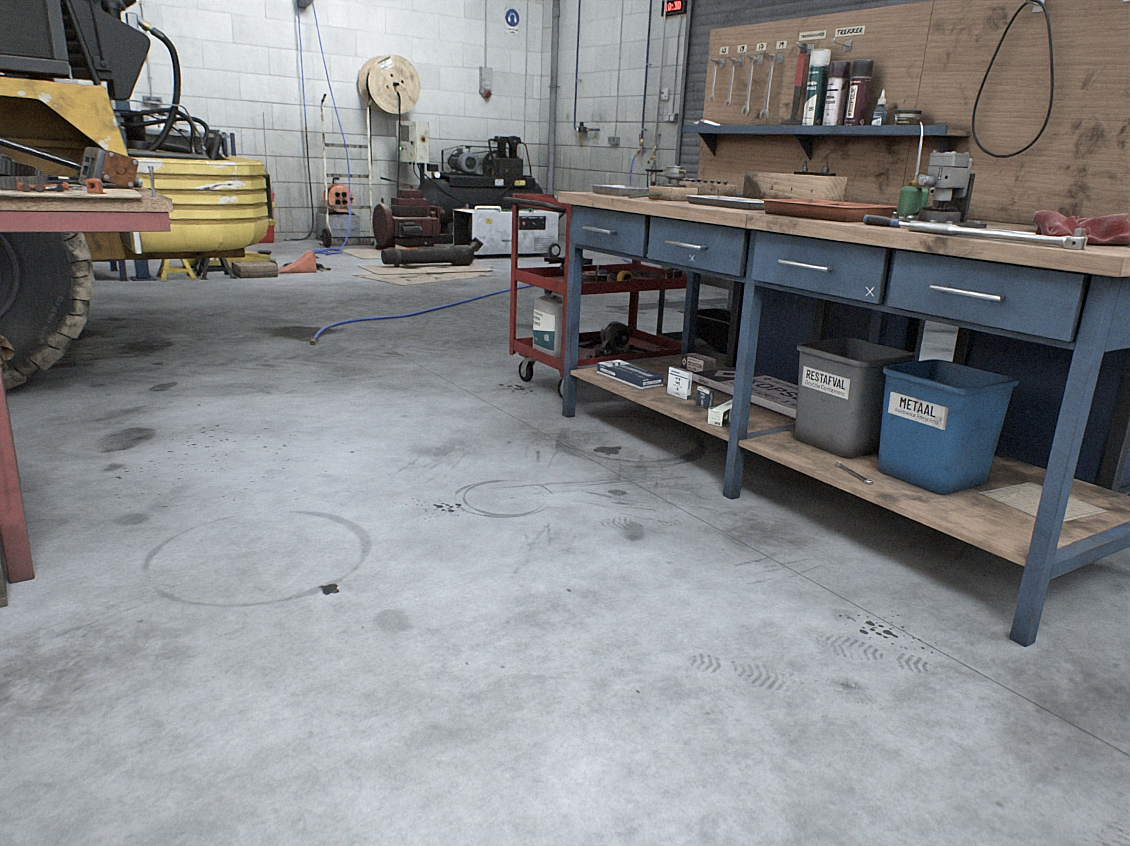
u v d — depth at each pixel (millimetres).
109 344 4264
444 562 2211
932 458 2272
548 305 3704
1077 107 2312
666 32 8147
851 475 2389
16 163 1914
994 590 2207
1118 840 1411
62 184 1964
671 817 1402
